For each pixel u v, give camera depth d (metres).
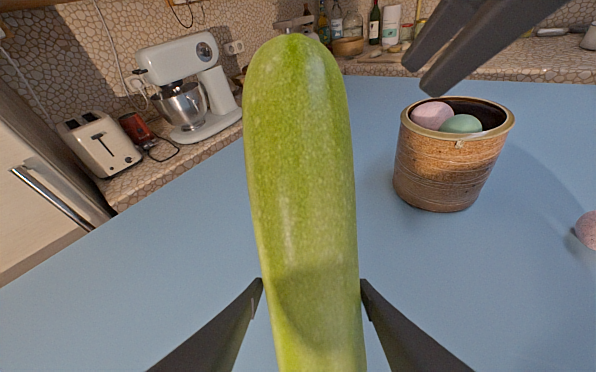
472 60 0.059
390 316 0.084
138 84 1.123
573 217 0.395
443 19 0.074
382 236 0.434
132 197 0.774
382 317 0.085
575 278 0.326
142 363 0.343
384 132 0.713
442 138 0.348
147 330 0.380
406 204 0.482
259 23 1.567
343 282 0.097
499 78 0.988
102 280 0.475
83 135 0.741
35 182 0.542
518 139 0.575
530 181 0.469
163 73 0.807
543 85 0.757
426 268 0.374
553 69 0.876
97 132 0.763
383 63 1.312
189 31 1.270
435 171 0.387
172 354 0.065
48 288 0.484
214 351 0.067
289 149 0.098
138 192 0.783
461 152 0.350
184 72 0.855
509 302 0.319
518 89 0.767
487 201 0.451
